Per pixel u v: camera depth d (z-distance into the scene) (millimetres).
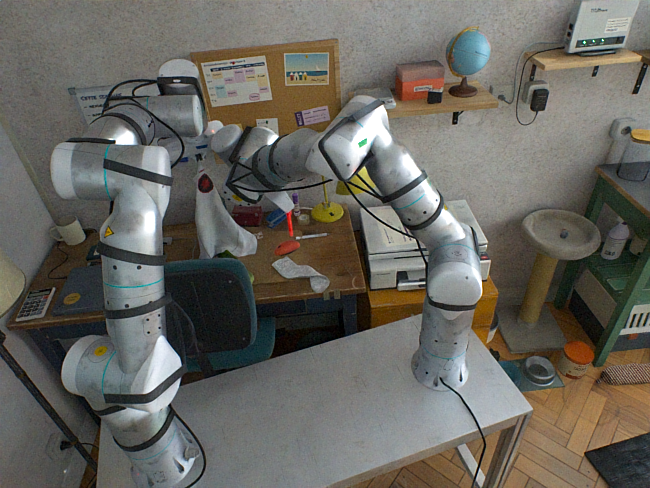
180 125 1109
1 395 1410
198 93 1174
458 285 990
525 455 1738
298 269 1534
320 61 1501
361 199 1869
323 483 1061
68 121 1566
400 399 1218
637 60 1450
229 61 1476
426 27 1476
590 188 1934
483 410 1177
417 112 1432
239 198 1203
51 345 1538
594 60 1440
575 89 1652
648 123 1764
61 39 1407
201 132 1155
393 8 1433
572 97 1670
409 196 977
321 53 1485
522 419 1186
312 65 1506
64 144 764
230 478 1084
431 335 1141
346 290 1458
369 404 1212
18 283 1079
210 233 1550
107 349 872
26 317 1440
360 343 1373
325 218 1741
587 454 1721
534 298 2067
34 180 1681
